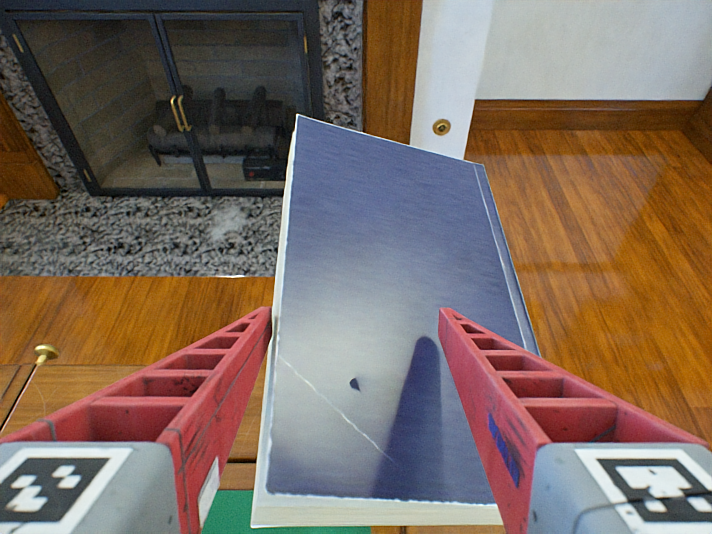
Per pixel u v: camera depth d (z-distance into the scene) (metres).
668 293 1.535
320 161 0.221
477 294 0.201
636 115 2.171
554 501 0.072
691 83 2.076
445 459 0.150
